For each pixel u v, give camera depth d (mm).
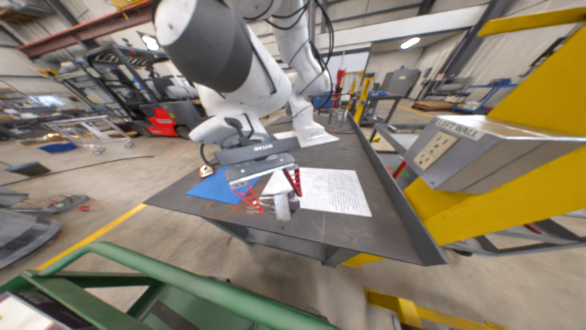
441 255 188
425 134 197
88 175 2038
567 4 2620
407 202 273
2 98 6580
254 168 216
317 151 608
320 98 4423
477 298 641
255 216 316
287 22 359
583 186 127
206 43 108
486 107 3382
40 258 962
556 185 132
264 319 167
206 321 370
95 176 1994
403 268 763
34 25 6940
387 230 264
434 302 639
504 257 775
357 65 5221
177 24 100
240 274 792
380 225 274
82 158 2708
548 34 2732
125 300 725
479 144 127
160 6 103
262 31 8906
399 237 251
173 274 216
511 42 3296
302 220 297
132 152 2813
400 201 295
